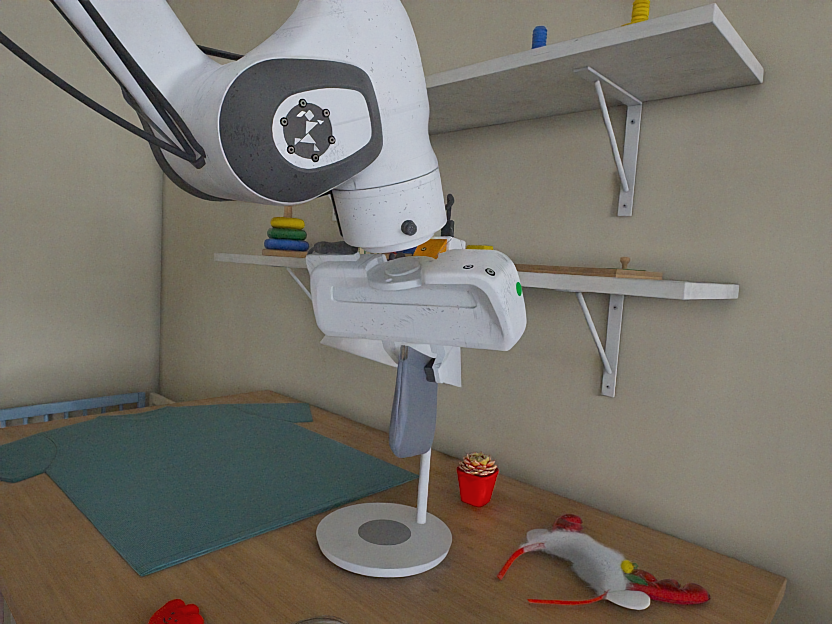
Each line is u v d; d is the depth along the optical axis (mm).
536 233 1017
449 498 933
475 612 629
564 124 973
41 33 1802
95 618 581
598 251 936
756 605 676
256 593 640
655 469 880
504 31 1053
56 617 579
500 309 426
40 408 1863
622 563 690
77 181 1921
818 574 738
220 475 961
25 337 1858
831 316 721
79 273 1956
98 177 1967
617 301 910
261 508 846
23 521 773
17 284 1826
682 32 622
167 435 1151
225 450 1084
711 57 687
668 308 860
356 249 496
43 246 1868
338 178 367
